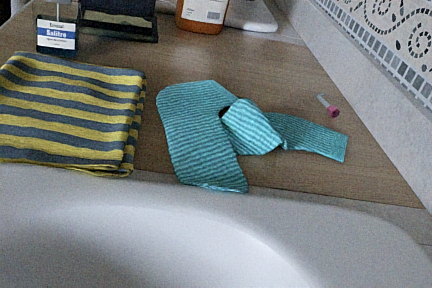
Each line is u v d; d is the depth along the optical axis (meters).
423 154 0.435
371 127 0.541
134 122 0.417
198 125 0.446
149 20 0.676
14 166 0.315
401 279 0.302
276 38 0.816
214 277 0.332
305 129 0.501
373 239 0.334
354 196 0.410
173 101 0.488
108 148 0.371
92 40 0.601
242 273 0.321
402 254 0.326
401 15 0.542
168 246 0.326
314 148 0.467
